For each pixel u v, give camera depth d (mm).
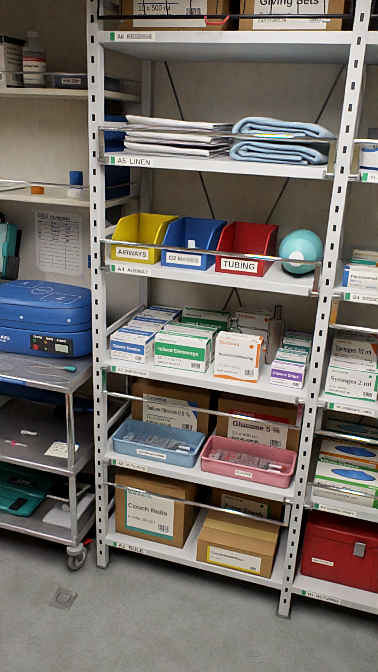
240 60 1781
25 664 1754
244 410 1995
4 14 2027
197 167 1554
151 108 1947
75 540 2014
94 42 1524
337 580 1934
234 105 1898
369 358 1903
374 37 1330
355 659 1823
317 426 1682
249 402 1983
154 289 2208
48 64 2040
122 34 1497
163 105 1967
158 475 2057
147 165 1593
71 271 2289
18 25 2026
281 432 1984
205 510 2286
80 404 2234
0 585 2048
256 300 2099
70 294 2069
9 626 1883
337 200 1473
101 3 1507
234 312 2140
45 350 2000
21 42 1892
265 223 1985
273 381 1743
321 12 1424
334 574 1927
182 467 1937
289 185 1930
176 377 1790
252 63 1839
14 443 2058
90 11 1501
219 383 1752
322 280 1553
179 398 2055
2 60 1832
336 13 1415
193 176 2017
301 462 1756
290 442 1988
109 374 2399
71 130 2096
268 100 1862
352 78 1371
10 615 1926
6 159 2213
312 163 1566
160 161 1579
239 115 1904
